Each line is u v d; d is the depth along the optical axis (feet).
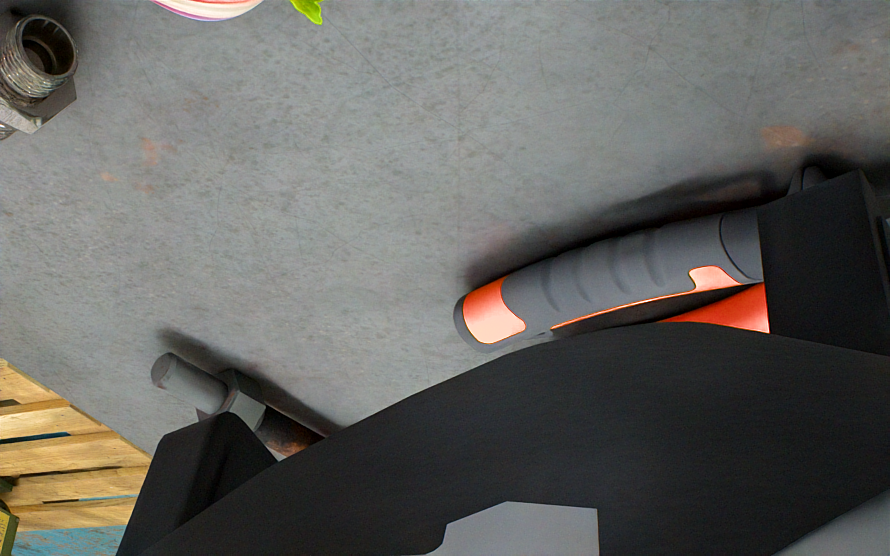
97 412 1.797
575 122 1.040
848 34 0.901
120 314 1.502
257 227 1.272
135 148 1.181
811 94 0.963
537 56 0.976
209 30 1.013
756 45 0.926
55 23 1.005
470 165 1.117
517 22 0.946
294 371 1.564
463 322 1.275
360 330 1.436
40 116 1.021
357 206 1.207
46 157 1.221
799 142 1.015
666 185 1.096
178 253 1.346
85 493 9.768
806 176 1.010
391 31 0.978
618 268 1.134
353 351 1.487
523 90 1.015
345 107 1.073
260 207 1.237
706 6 0.899
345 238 1.263
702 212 1.123
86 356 1.628
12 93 1.009
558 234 1.193
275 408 1.678
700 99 0.989
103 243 1.354
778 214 0.168
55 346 1.616
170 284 1.412
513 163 1.104
